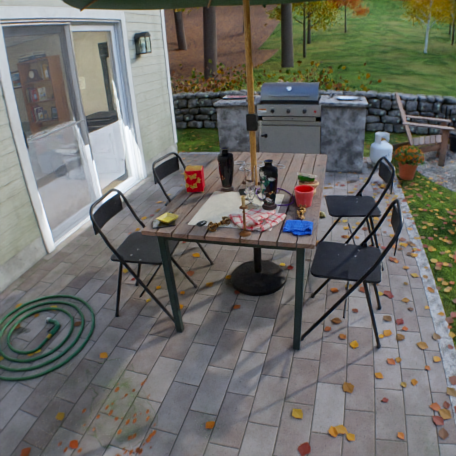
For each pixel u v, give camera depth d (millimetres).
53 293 2543
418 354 1851
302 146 4485
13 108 2512
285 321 2192
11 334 2137
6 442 1435
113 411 1643
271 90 4316
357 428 1498
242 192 2115
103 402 1690
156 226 1786
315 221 1756
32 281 2693
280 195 2063
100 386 1783
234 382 1798
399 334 1999
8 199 2595
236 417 1607
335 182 4228
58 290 2576
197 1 2476
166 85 5082
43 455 1396
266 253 2909
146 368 1900
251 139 2110
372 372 1781
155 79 4747
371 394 1658
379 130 6477
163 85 4994
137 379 1830
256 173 2217
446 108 5682
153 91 4742
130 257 2087
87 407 1659
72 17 2978
